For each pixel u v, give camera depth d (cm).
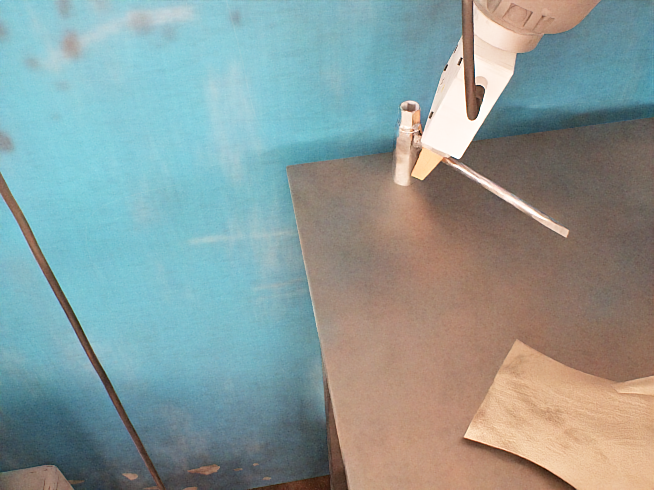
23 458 103.2
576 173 62.2
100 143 63.9
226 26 57.4
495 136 71.7
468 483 41.6
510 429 42.6
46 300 78.4
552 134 66.5
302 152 68.8
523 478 41.7
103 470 110.2
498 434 42.6
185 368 93.1
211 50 58.8
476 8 45.9
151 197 69.8
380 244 56.5
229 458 114.7
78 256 74.1
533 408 43.5
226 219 73.9
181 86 60.9
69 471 108.6
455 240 56.6
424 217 58.7
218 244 76.5
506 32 45.3
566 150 64.7
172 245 75.4
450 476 41.9
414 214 59.0
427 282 53.3
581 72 67.4
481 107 47.3
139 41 57.1
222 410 102.9
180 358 91.2
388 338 49.6
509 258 54.9
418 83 65.1
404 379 47.0
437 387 46.5
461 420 44.6
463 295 52.3
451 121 48.9
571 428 41.8
